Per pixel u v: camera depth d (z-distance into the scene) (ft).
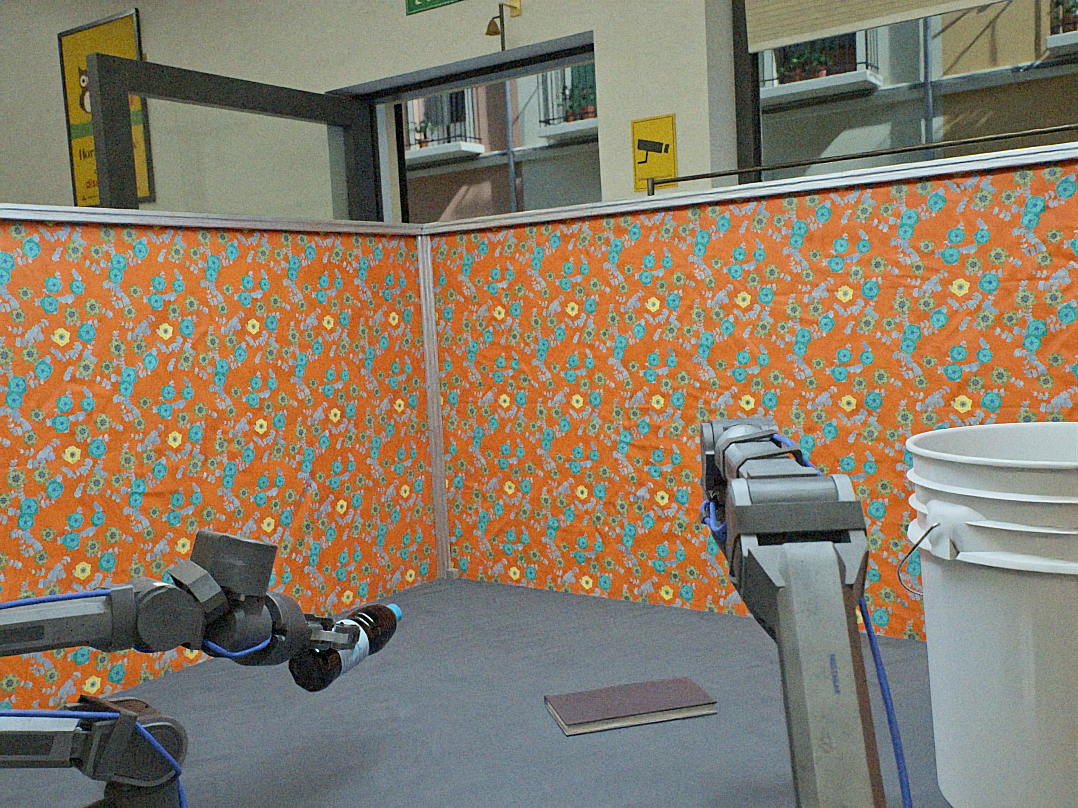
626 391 6.161
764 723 4.382
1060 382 4.826
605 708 4.487
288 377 6.053
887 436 5.303
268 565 3.474
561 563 6.557
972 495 3.276
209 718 4.788
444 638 5.757
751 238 5.619
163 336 5.404
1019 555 3.210
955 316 5.059
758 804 3.691
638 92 9.889
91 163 14.768
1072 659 3.175
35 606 3.079
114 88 9.749
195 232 5.555
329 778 4.089
